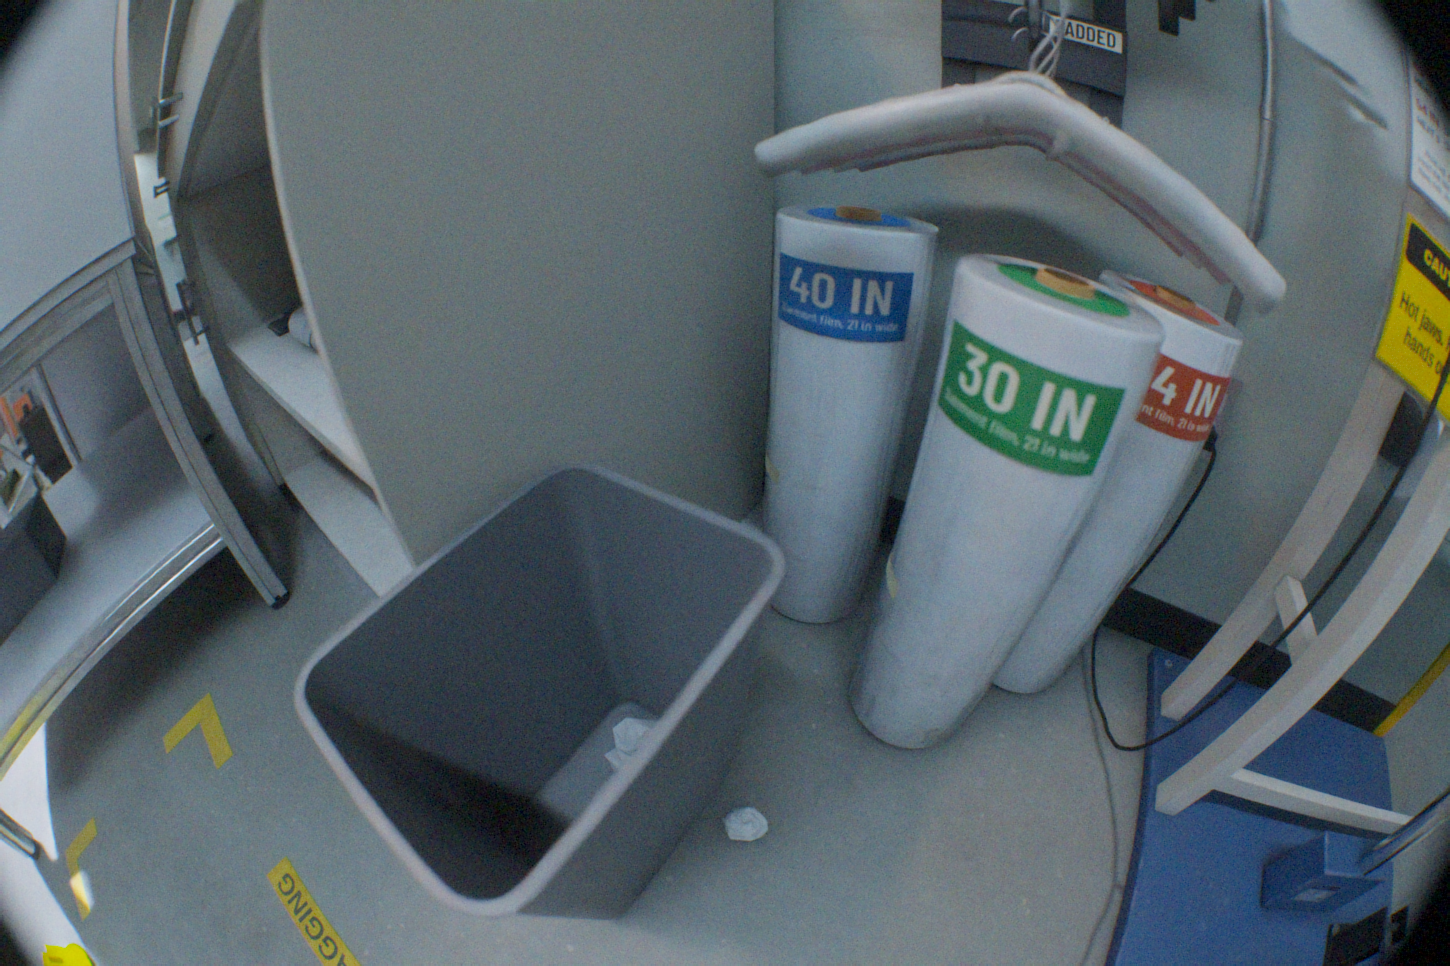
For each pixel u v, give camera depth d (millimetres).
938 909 406
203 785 437
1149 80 292
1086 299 280
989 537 355
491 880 259
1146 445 362
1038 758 534
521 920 409
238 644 659
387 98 210
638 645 549
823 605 703
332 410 390
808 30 478
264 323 732
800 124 568
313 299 230
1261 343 356
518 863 409
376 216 244
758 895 444
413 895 410
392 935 363
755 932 410
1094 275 469
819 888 446
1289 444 373
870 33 444
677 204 484
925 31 409
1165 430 343
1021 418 296
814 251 433
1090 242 451
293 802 466
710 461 742
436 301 307
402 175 245
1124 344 237
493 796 465
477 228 311
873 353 473
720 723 388
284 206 192
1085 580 467
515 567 428
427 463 347
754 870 468
